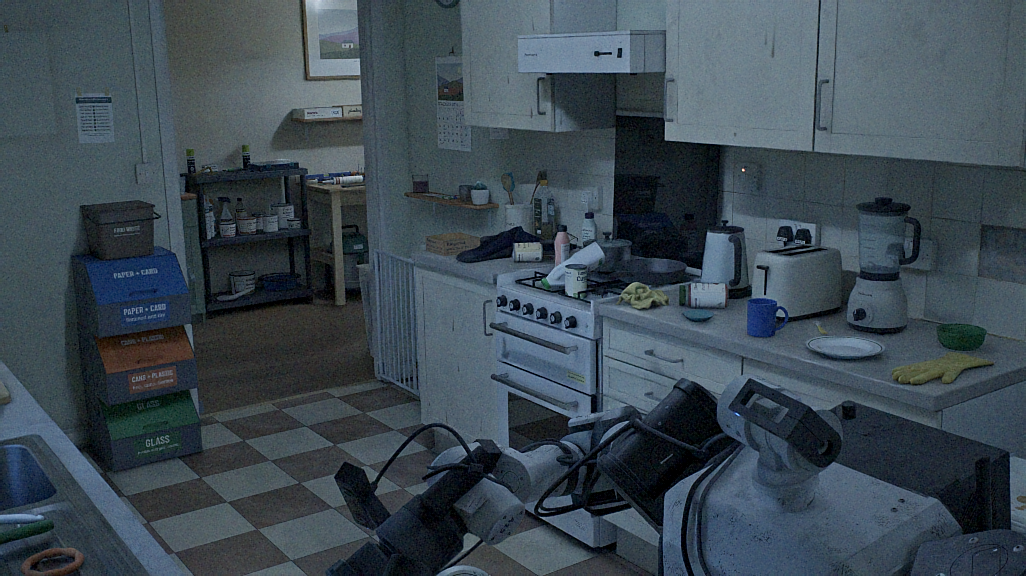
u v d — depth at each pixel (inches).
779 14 116.14
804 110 115.04
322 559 141.46
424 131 206.59
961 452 41.14
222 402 207.53
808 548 36.72
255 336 256.97
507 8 157.33
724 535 39.50
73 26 172.50
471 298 157.90
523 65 146.14
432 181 206.77
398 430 190.12
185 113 276.19
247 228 278.84
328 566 139.47
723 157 142.41
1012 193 109.86
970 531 40.18
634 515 133.21
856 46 108.63
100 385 172.64
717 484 41.72
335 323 268.28
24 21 168.16
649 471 46.02
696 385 47.05
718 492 41.13
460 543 49.30
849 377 101.71
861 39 108.03
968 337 106.77
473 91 167.94
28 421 91.77
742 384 39.83
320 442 184.83
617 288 145.20
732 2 121.41
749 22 119.77
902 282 122.23
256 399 209.00
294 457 178.05
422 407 175.17
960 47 99.31
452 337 164.12
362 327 263.78
